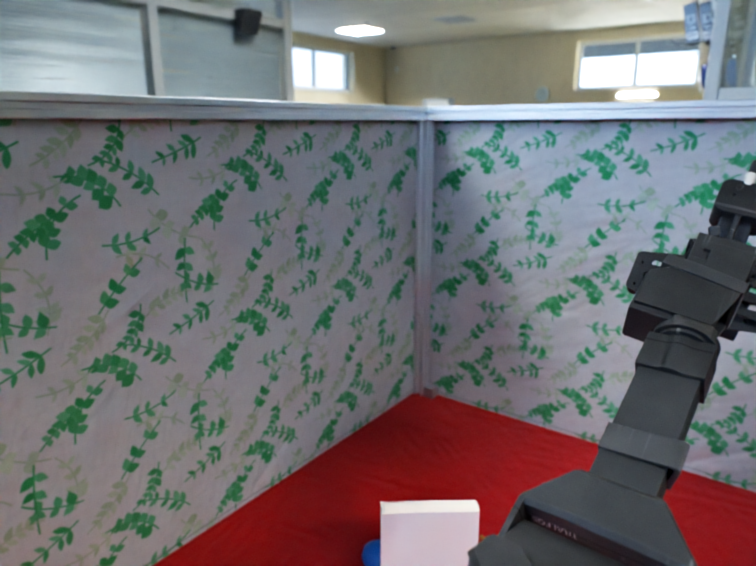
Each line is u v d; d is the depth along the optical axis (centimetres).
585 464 119.3
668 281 45.3
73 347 76.5
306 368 115.3
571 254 121.5
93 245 76.6
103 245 77.7
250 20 365.8
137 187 80.4
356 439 129.0
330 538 98.2
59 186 72.0
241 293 98.6
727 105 97.3
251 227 98.1
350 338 125.6
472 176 131.2
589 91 998.8
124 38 316.2
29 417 73.4
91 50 302.1
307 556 94.2
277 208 102.3
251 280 100.0
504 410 139.2
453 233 137.2
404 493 110.1
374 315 131.6
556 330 127.0
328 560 93.3
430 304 145.5
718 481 113.5
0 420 70.6
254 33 374.0
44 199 70.8
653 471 35.5
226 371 98.6
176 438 92.3
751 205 55.0
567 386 128.3
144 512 89.6
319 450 122.8
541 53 1031.9
